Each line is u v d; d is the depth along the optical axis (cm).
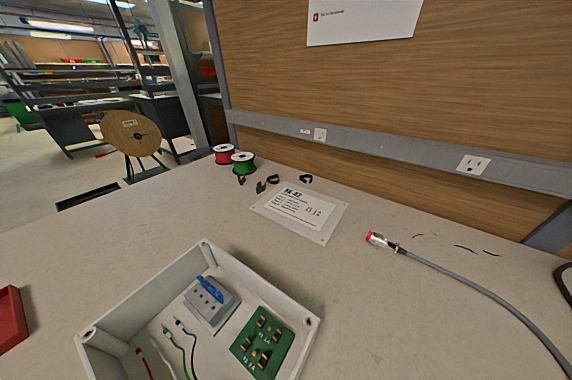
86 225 38.4
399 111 36.0
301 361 15.4
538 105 25.7
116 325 19.7
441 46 28.6
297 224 36.8
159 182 52.8
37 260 31.3
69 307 25.0
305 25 38.7
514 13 23.5
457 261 30.4
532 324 22.3
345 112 42.4
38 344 21.7
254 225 37.9
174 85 226.7
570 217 28.4
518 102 26.7
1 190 212.5
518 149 28.9
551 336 21.9
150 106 235.2
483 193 34.2
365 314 24.0
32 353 21.0
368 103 38.6
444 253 31.8
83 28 267.4
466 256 31.2
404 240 34.2
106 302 25.5
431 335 22.1
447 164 31.9
